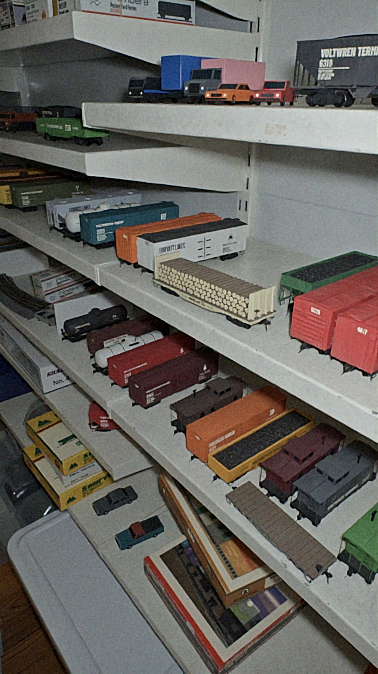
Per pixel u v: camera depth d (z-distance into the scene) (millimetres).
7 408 1103
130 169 542
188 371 664
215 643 570
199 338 434
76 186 852
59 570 807
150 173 561
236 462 515
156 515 802
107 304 875
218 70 398
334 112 265
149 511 832
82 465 821
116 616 737
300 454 493
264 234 681
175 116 370
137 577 717
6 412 1089
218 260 586
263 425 573
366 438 596
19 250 1095
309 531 467
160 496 863
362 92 293
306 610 673
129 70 816
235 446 536
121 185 945
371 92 291
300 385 349
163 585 637
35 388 930
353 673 600
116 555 752
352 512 489
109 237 615
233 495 490
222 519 498
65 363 749
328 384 333
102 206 662
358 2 485
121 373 658
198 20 661
